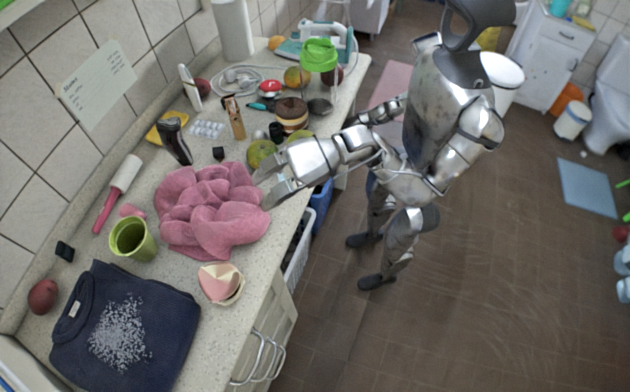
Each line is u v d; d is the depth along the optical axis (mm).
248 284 607
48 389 426
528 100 2056
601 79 1730
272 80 883
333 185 1600
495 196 1717
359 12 2383
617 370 1125
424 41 648
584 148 1923
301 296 1459
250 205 645
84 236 667
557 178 1779
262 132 766
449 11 498
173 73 882
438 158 569
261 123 837
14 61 417
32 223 559
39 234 584
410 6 3035
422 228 879
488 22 427
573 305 1341
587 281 1402
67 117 582
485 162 1852
